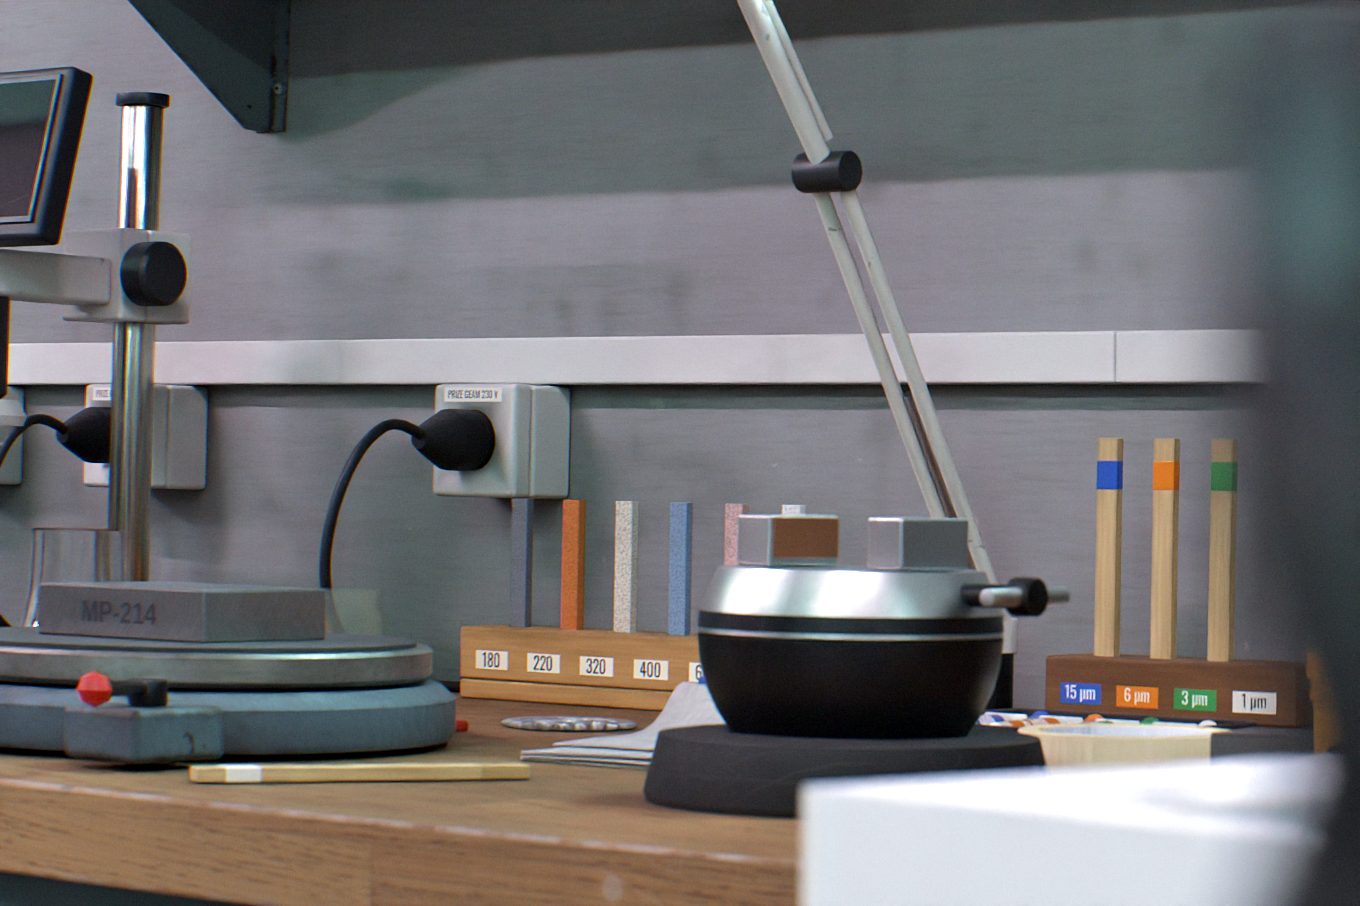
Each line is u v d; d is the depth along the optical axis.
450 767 1.518
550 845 1.290
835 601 1.418
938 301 2.114
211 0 2.360
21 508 2.529
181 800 1.393
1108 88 2.060
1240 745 1.501
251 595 1.667
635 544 2.096
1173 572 1.901
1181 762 1.545
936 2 2.126
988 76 2.104
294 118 2.402
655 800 1.436
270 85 2.408
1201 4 2.031
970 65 2.111
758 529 1.476
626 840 1.285
